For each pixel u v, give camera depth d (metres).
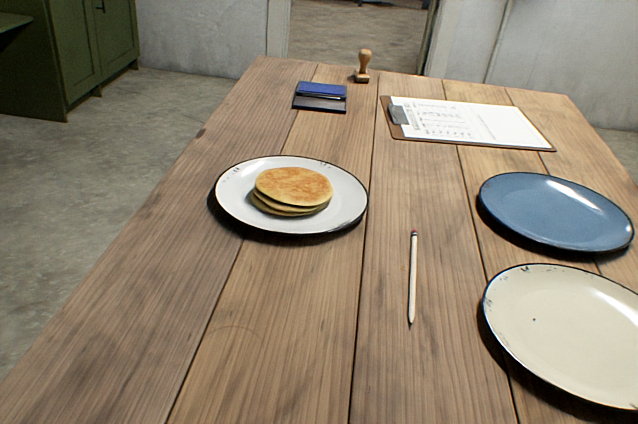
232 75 3.287
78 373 0.485
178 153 2.406
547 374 0.522
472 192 0.844
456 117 1.097
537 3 2.841
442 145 0.985
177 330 0.540
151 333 0.533
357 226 0.731
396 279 0.642
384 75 1.302
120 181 2.156
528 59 3.012
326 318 0.575
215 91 3.092
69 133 2.470
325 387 0.498
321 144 0.940
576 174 0.935
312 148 0.923
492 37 2.968
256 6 3.032
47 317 1.504
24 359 0.492
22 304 1.537
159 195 0.750
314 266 0.648
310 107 1.062
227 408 0.469
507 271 0.651
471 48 3.017
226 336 0.539
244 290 0.600
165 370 0.497
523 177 0.877
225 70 3.274
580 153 1.014
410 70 3.794
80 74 2.592
